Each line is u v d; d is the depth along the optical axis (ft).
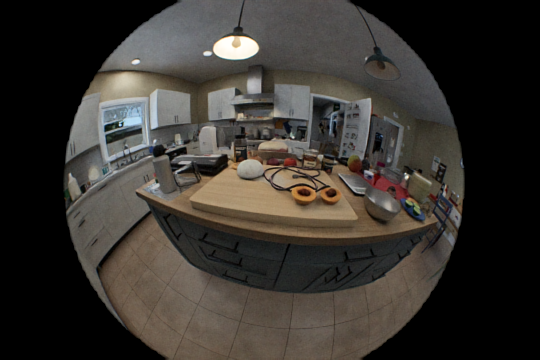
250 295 2.173
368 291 1.558
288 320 1.483
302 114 6.909
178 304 1.421
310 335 0.958
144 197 1.158
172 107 5.256
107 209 1.687
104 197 1.578
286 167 1.777
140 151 4.432
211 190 1.169
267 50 3.872
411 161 5.874
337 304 1.605
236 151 2.086
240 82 7.260
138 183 3.504
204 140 2.680
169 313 1.028
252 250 1.184
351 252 0.957
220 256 1.540
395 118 5.173
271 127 8.423
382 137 4.813
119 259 1.479
